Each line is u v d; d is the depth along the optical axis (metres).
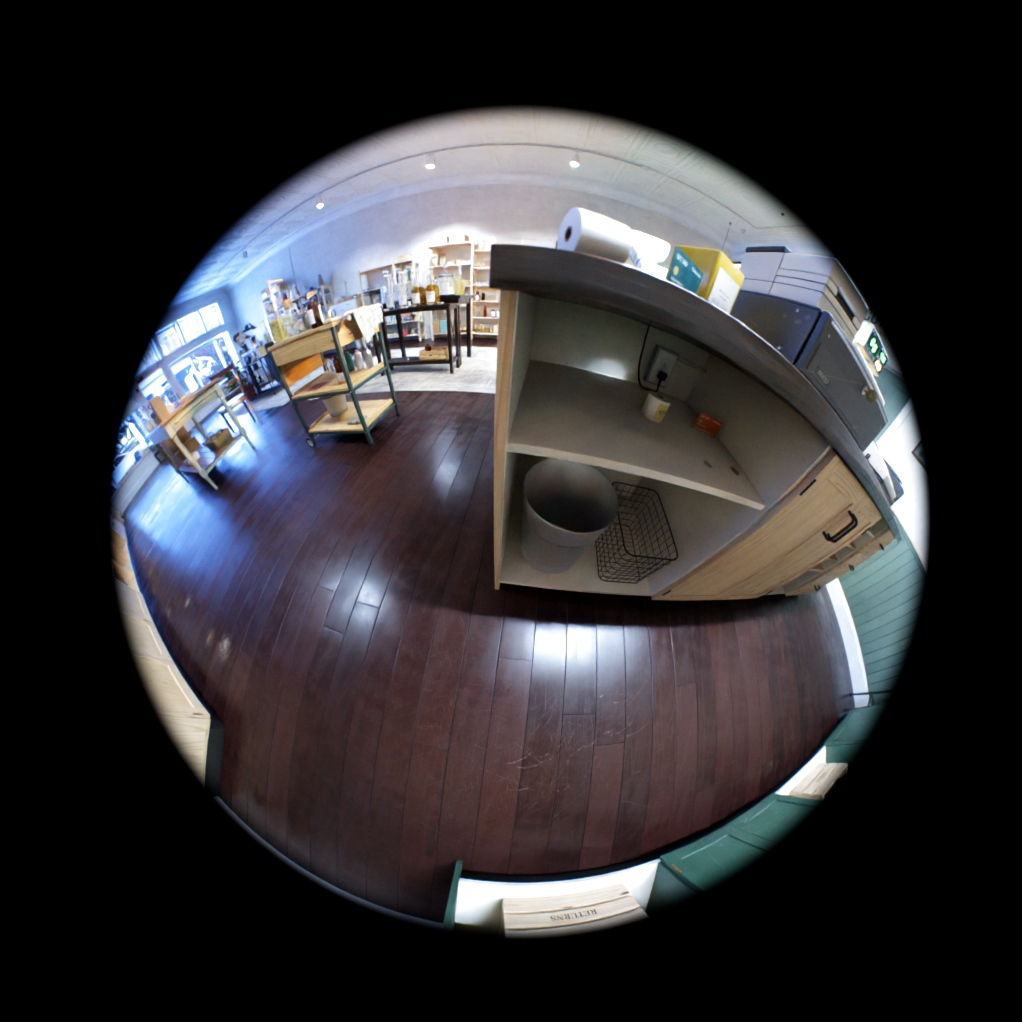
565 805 0.398
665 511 0.774
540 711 0.613
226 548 0.721
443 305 1.568
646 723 0.576
